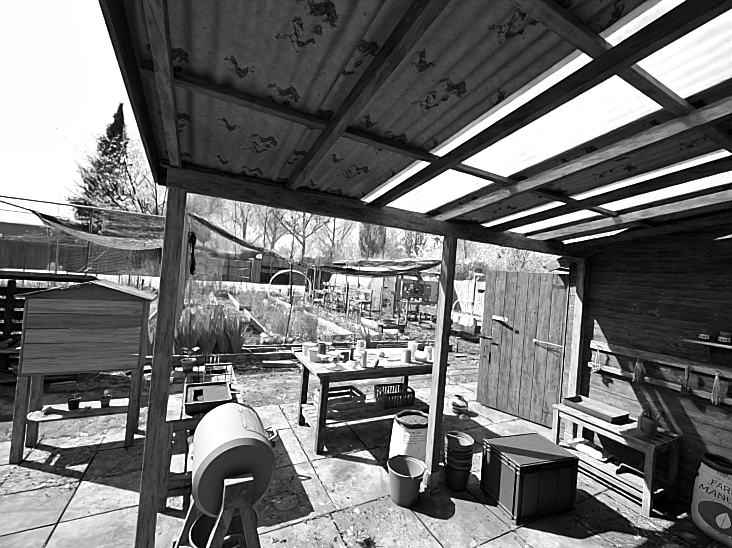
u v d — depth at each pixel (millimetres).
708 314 2729
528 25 1006
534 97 1241
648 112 1402
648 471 2572
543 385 4057
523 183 1978
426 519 2309
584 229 2849
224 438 1289
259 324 8393
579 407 3139
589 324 3527
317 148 1541
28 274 3798
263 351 6023
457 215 2468
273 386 4632
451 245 2611
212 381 2935
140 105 1293
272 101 1363
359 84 1154
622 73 1123
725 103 1236
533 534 2260
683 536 2379
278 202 1964
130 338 2872
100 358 2779
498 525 2310
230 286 17142
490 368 4508
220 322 5598
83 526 2023
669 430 2891
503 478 2473
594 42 1000
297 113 1396
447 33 1027
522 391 4216
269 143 1710
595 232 3293
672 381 2898
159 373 1701
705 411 2703
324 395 3014
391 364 3414
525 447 2610
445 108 1381
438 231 2552
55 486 2351
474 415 4202
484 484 2654
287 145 1719
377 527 2197
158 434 1709
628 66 1002
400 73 1199
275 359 5738
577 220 2901
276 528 2121
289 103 1382
